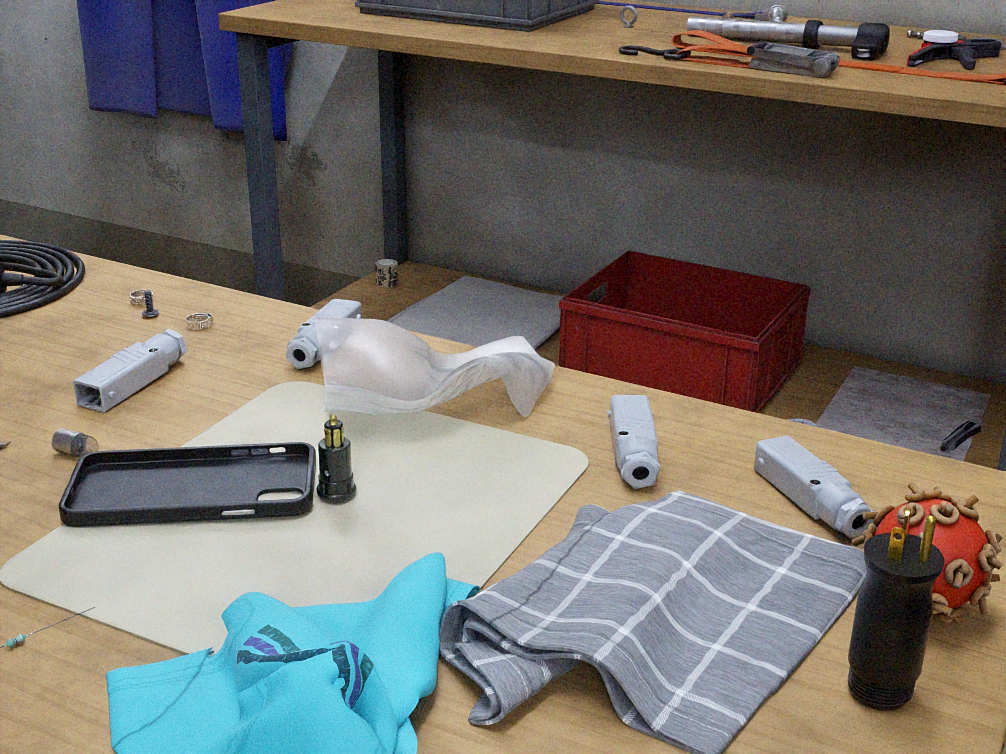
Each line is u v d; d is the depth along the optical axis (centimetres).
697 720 59.1
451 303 262.5
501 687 59.1
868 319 245.4
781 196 244.4
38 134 337.8
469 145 274.0
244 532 73.7
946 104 171.9
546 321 253.9
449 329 250.4
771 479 79.3
